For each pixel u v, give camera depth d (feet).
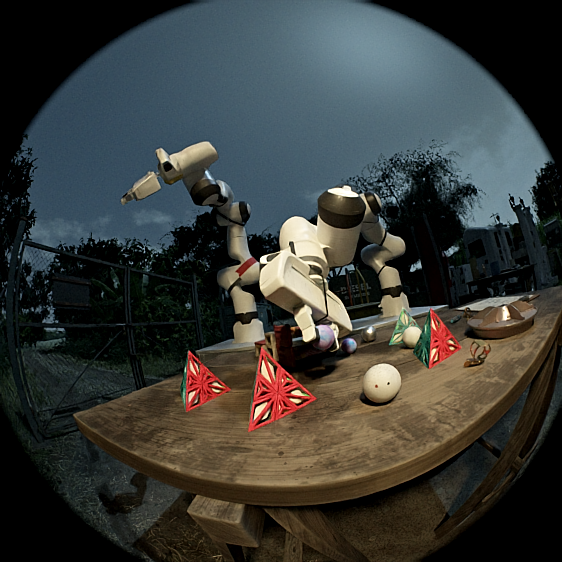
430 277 6.452
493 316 0.613
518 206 4.000
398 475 0.224
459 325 1.064
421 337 0.838
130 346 5.862
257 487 0.258
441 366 0.601
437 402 0.383
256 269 3.021
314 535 0.259
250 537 0.175
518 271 3.019
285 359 1.284
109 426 0.396
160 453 0.338
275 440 0.445
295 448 0.394
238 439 0.460
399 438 0.314
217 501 0.255
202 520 0.185
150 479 1.770
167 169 1.238
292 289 0.784
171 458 0.327
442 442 0.222
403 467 0.227
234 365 1.561
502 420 1.069
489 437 0.676
